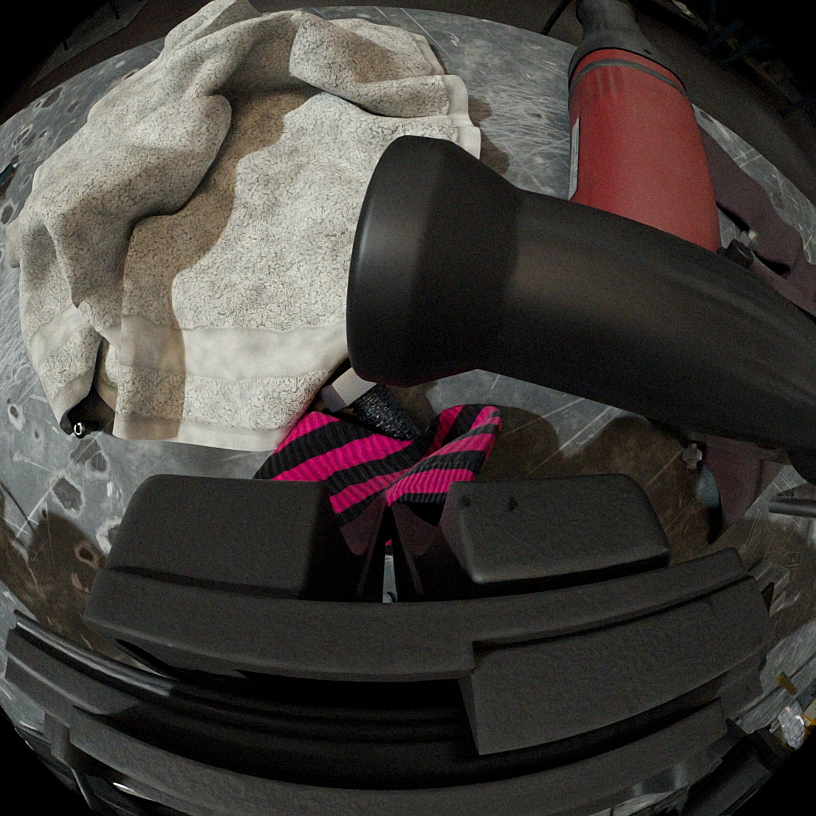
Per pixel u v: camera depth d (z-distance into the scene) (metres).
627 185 0.119
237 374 0.158
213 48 0.105
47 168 0.135
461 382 0.191
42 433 0.165
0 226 0.143
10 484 0.161
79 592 0.172
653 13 1.019
